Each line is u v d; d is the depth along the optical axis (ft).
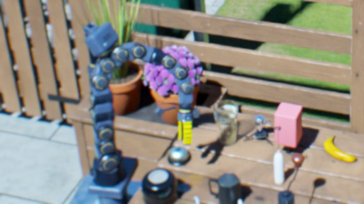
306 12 18.325
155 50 9.786
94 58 9.724
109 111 9.650
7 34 14.496
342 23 17.939
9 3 14.065
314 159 10.609
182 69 9.903
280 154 10.068
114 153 9.899
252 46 17.277
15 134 15.095
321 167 10.486
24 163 14.454
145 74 12.587
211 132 11.075
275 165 10.122
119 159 10.034
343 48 12.642
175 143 10.905
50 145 14.830
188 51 12.777
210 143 10.894
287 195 9.280
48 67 14.490
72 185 13.987
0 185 14.016
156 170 10.068
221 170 10.470
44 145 14.833
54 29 14.054
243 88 13.522
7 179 14.133
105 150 9.801
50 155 14.612
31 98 14.949
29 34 17.782
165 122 12.902
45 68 14.520
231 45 17.320
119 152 10.477
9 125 15.303
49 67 14.483
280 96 13.389
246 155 10.692
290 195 9.313
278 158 10.063
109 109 9.642
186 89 9.949
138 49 9.668
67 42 14.107
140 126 12.541
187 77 9.954
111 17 13.487
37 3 13.896
